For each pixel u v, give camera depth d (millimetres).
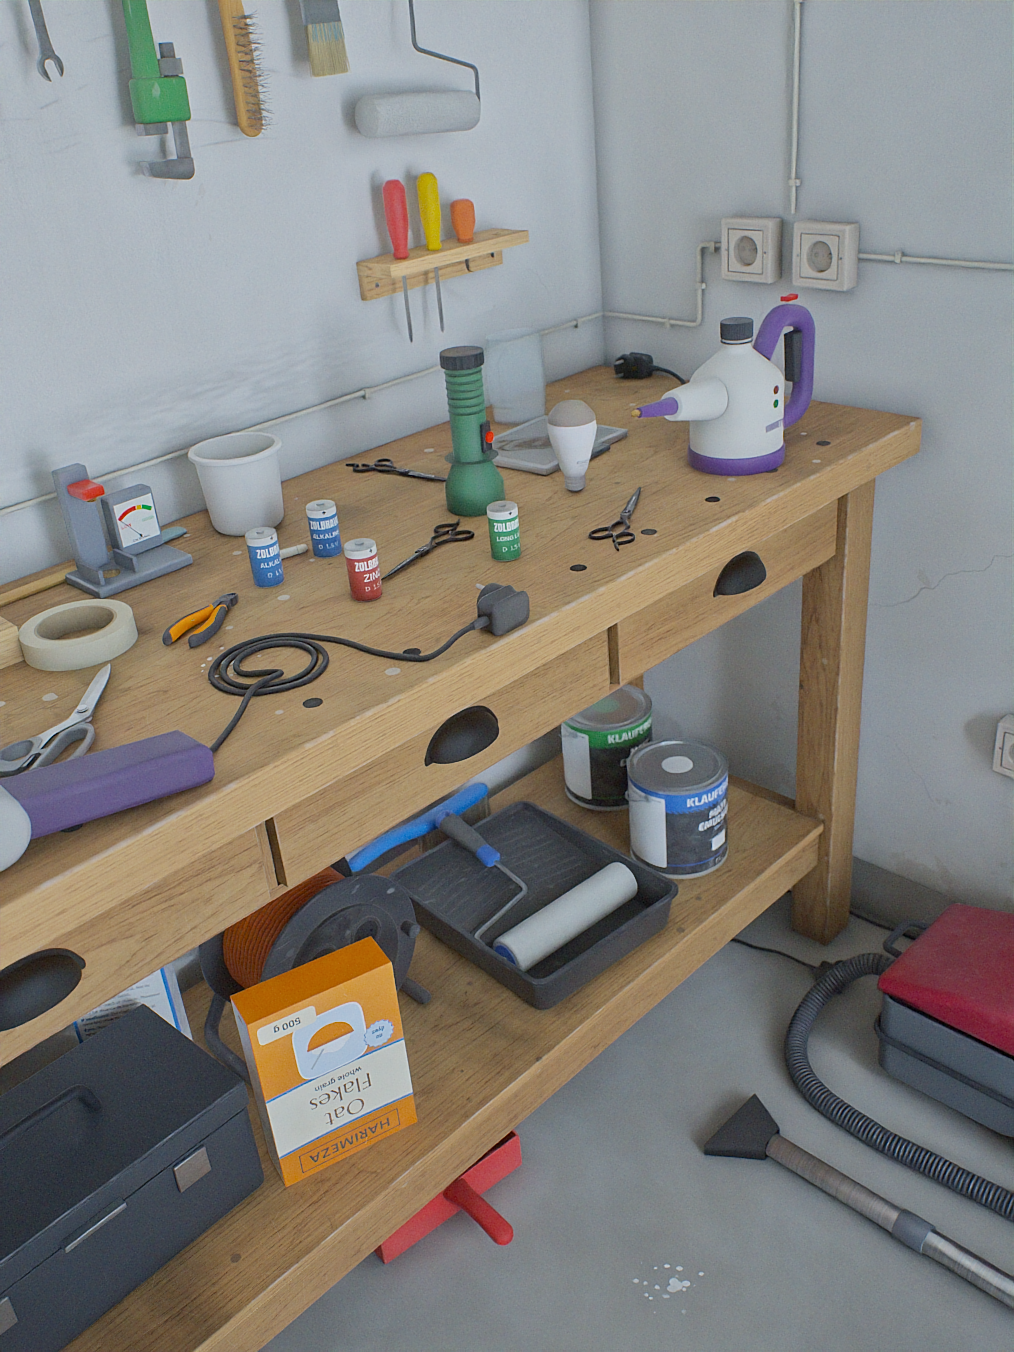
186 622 1281
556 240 1925
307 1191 1436
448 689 1175
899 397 1732
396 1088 1473
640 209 1913
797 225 1703
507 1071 1571
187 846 1007
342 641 1228
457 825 1889
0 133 1306
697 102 1772
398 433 1809
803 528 1663
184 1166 1335
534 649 1248
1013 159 1504
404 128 1580
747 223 1755
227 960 1566
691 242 1871
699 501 1490
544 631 1251
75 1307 1282
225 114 1478
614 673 1467
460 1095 1543
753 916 1910
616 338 2046
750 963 2063
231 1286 1336
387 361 1757
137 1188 1301
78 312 1420
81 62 1344
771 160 1727
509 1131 1594
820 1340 1487
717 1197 1673
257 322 1590
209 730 1104
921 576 1820
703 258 1868
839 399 1800
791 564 1668
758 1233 1620
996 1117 1678
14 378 1389
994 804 1886
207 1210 1388
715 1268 1581
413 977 1737
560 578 1328
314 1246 1371
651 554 1364
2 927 908
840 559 1755
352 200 1639
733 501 1481
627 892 1803
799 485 1518
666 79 1792
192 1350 1275
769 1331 1502
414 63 1647
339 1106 1437
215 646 1251
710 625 1569
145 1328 1301
